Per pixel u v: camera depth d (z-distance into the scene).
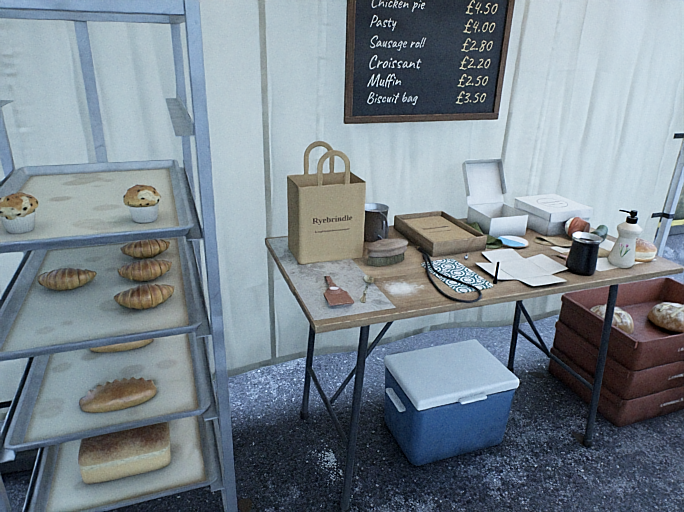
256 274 1.857
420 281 1.420
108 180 1.341
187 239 0.975
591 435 1.834
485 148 1.987
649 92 2.149
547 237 1.730
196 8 0.821
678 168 2.343
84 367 1.304
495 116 1.866
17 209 0.943
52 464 1.285
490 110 1.857
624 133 2.189
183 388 1.235
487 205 1.868
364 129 1.777
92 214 1.084
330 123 1.744
